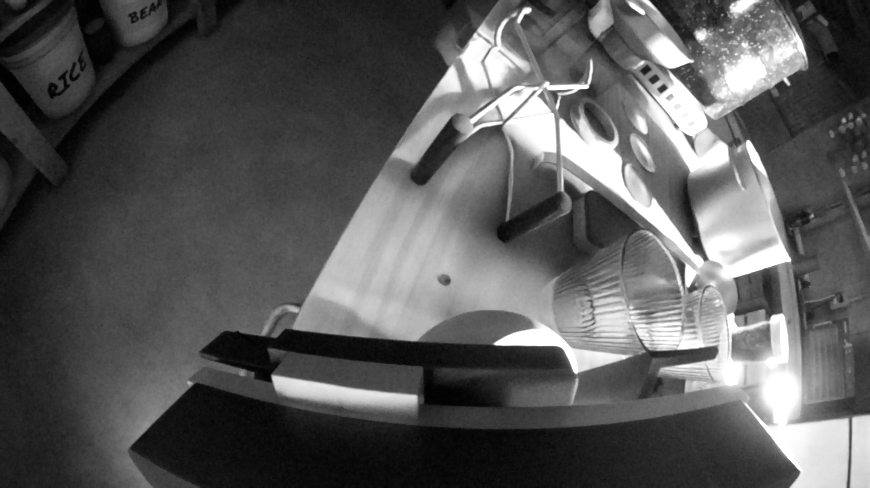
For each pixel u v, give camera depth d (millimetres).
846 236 856
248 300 891
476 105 290
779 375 1016
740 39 307
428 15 1689
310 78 1219
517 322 139
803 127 1348
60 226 637
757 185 308
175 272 812
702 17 334
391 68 1419
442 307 213
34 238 568
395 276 206
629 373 60
